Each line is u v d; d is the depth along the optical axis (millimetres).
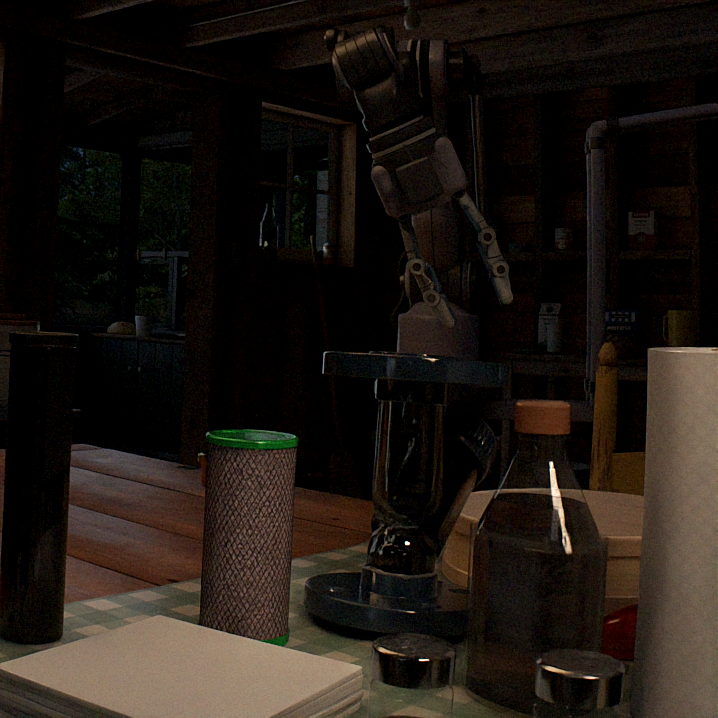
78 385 7552
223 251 4838
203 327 4791
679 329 4212
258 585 722
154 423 6894
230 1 4464
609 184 5105
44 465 740
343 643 747
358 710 613
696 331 4213
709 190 4708
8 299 4231
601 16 3827
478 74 1334
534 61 4662
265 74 5051
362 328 5725
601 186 1385
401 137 928
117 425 7165
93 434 7406
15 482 742
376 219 5878
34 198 4243
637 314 4675
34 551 731
